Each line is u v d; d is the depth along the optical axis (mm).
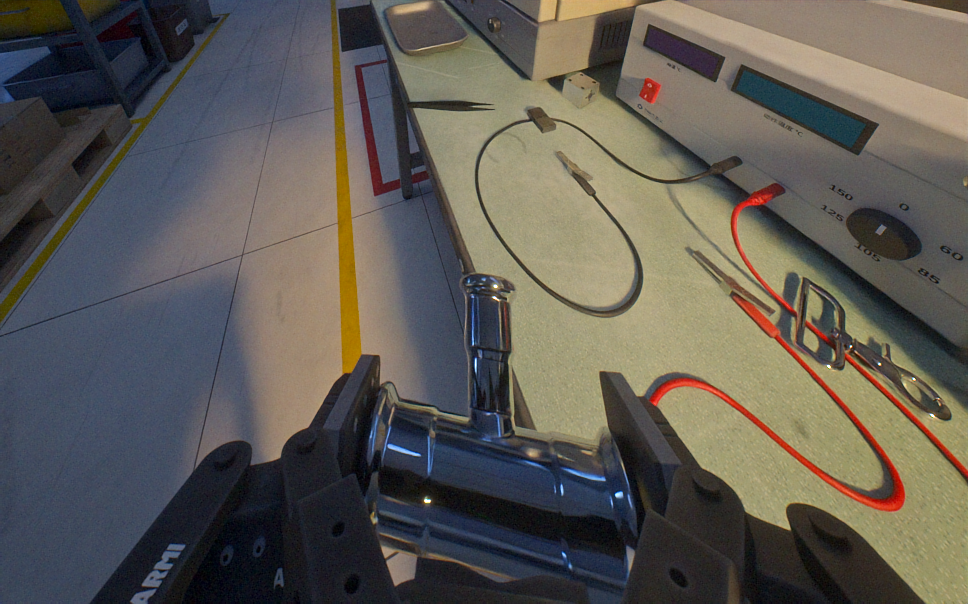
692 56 315
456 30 623
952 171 184
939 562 140
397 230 1006
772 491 158
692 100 323
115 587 53
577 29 440
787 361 199
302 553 54
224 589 64
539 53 434
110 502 579
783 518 151
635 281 241
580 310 224
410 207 1075
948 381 188
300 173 1220
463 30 594
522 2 446
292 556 57
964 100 205
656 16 347
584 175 310
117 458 624
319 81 1782
